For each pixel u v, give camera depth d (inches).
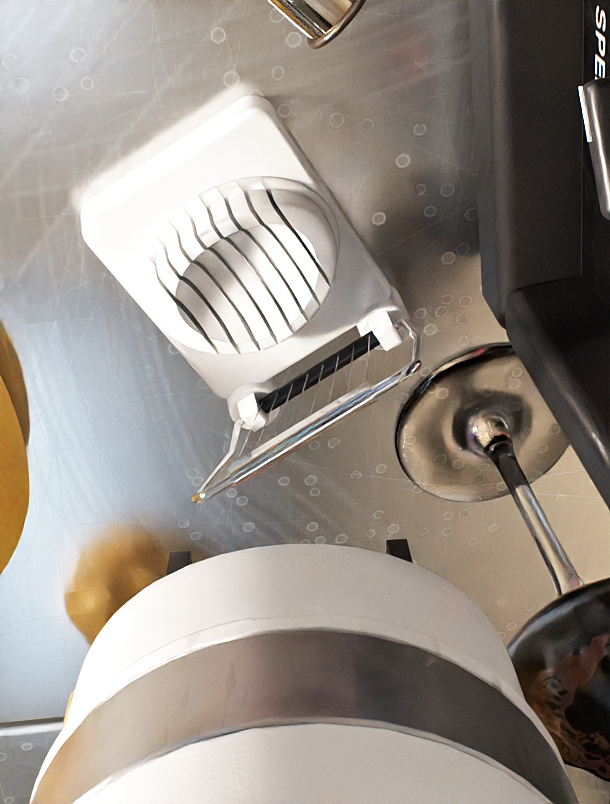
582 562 21.98
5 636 20.44
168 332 16.61
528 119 15.02
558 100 14.95
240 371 17.68
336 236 16.61
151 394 18.26
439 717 5.67
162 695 5.90
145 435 18.66
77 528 19.43
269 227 16.36
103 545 19.73
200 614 7.47
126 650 7.51
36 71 15.25
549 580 22.09
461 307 18.40
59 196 16.23
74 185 16.18
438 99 16.44
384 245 17.56
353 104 16.26
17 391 17.81
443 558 21.29
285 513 20.05
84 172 16.11
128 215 15.99
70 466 18.73
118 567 20.05
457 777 5.28
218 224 15.55
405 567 8.12
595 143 12.37
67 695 21.49
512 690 6.49
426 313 18.35
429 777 5.20
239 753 5.26
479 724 5.80
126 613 8.02
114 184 16.21
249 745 5.30
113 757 5.65
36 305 17.08
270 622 6.24
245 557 8.08
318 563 7.90
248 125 15.59
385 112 16.41
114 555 19.89
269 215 15.69
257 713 5.51
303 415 19.00
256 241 16.44
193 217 16.12
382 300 17.44
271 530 20.20
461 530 20.99
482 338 18.80
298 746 5.26
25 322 17.20
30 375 17.69
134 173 16.10
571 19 14.39
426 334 18.56
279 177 16.06
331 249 16.28
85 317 17.33
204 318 16.60
